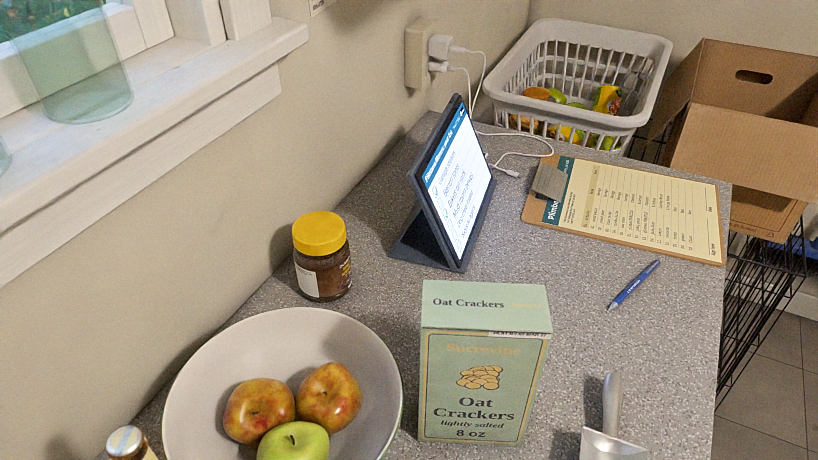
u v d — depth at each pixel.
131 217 0.566
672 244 0.885
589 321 0.770
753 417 1.663
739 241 1.913
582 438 0.609
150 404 0.669
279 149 0.764
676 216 0.938
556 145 1.116
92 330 0.563
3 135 0.455
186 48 0.591
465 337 0.508
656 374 0.704
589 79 1.812
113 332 0.589
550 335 0.500
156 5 0.579
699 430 0.646
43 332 0.512
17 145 0.444
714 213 0.945
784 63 1.430
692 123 1.212
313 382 0.603
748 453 1.577
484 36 1.435
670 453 0.625
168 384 0.690
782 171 1.165
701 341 0.744
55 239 0.480
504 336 0.504
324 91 0.824
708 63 1.509
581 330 0.758
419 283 0.823
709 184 1.009
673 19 1.599
